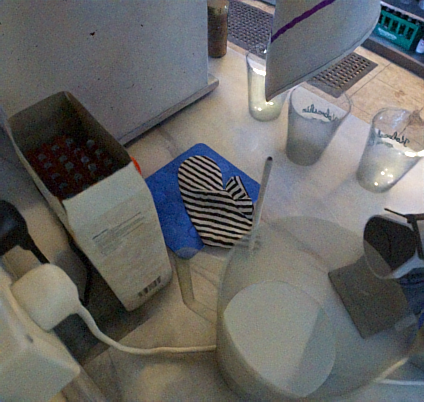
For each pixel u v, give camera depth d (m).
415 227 0.251
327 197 0.497
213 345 0.368
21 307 0.180
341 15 0.324
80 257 0.428
